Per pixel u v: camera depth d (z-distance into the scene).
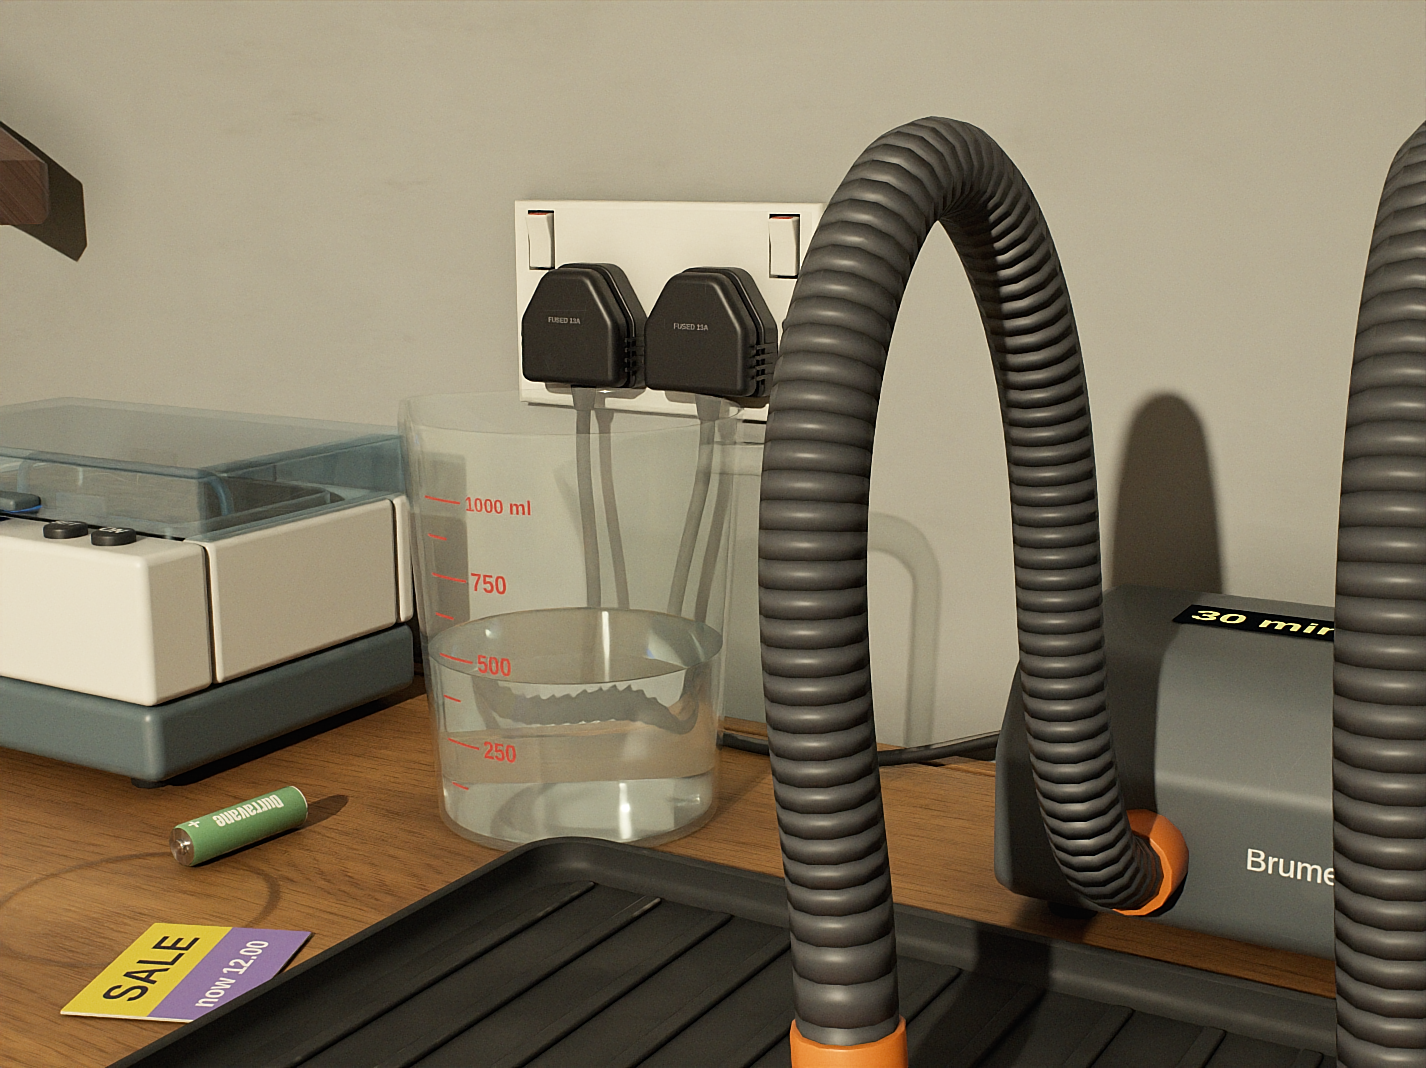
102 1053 0.487
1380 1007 0.319
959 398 0.701
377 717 0.776
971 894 0.589
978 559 0.709
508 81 0.780
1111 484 0.676
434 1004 0.505
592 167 0.766
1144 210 0.652
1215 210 0.639
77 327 0.943
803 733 0.367
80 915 0.575
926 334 0.703
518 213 0.778
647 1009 0.502
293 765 0.715
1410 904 0.312
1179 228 0.647
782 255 0.716
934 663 0.726
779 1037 0.482
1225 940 0.554
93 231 0.924
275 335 0.874
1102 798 0.478
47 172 0.893
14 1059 0.484
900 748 0.733
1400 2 0.597
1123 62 0.646
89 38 0.901
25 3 0.920
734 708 0.779
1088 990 0.509
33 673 0.695
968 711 0.723
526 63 0.774
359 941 0.519
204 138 0.875
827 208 0.384
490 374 0.813
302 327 0.864
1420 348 0.309
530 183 0.784
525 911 0.567
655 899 0.570
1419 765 0.306
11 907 0.581
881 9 0.689
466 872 0.608
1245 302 0.640
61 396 0.958
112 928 0.565
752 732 0.758
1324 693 0.521
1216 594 0.617
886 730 0.743
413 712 0.783
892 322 0.375
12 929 0.565
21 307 0.962
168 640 0.669
